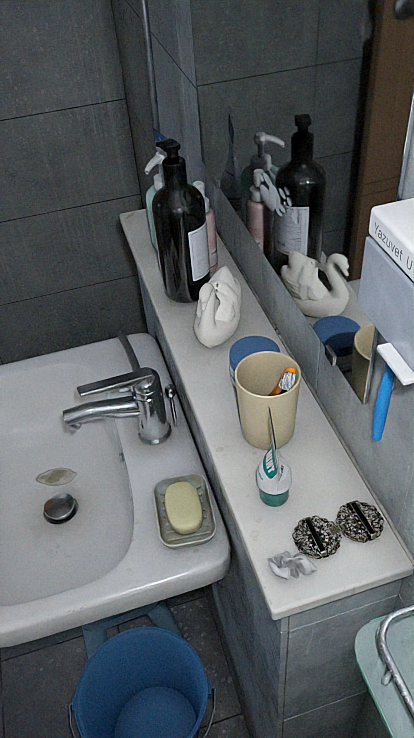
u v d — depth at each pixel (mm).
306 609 616
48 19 1599
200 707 1327
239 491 702
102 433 1175
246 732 1413
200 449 963
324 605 653
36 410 1190
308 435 754
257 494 698
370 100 479
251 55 705
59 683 1516
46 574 990
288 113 642
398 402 575
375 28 448
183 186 835
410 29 408
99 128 1820
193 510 866
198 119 1037
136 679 1453
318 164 602
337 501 685
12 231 1952
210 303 828
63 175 1881
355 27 474
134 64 1510
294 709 861
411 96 426
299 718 896
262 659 870
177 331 907
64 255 2061
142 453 985
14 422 1185
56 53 1656
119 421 1037
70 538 1036
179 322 922
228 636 1302
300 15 560
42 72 1677
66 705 1479
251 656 989
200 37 884
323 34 526
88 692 1304
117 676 1402
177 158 814
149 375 918
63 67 1684
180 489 893
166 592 845
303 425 766
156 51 1226
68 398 1194
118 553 1005
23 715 1469
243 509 685
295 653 720
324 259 646
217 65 839
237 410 790
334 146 559
